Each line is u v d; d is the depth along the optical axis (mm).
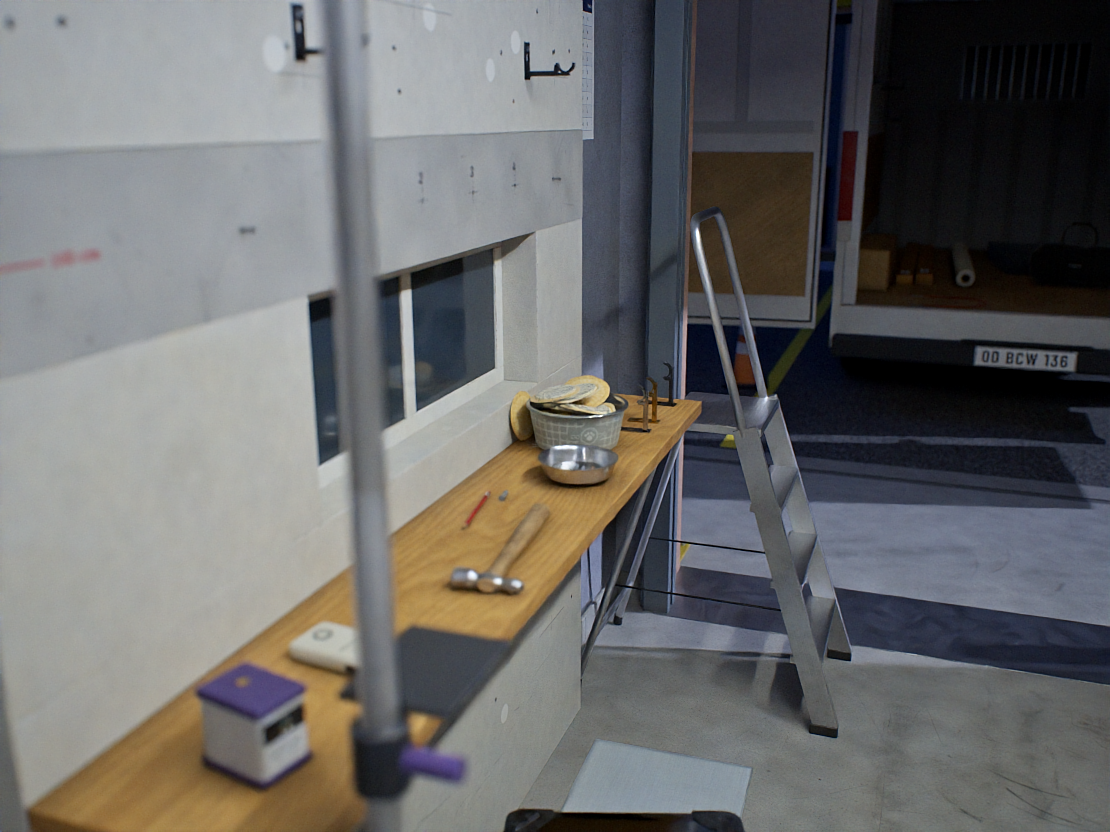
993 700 2863
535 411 2088
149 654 1188
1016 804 2434
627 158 3138
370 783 870
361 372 786
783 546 2636
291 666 1299
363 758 865
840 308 5531
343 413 803
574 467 1960
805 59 5183
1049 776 2536
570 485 1929
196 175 1191
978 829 2349
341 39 723
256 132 1287
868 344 5464
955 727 2737
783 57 5205
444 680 936
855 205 5379
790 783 2510
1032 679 2968
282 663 1306
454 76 1783
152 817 1022
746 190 5410
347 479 817
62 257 1019
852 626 3270
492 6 1902
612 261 3158
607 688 2926
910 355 5406
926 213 7746
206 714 1080
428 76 1695
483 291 2190
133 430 1132
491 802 2254
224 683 1087
